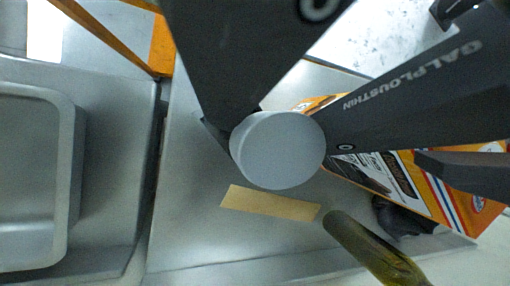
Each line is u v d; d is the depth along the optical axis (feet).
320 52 1.016
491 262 1.351
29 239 0.719
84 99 0.752
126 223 0.912
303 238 1.064
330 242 1.149
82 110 0.714
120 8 2.800
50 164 0.759
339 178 1.053
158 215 0.761
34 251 0.673
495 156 0.254
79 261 0.807
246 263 0.940
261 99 0.174
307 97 0.869
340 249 1.170
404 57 1.226
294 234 1.034
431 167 0.268
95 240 0.883
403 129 0.177
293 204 0.978
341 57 1.067
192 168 0.764
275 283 0.849
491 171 0.223
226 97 0.183
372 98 0.197
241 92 0.169
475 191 0.235
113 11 2.781
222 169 0.808
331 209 1.087
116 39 1.472
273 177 0.214
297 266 0.972
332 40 1.024
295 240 1.047
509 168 0.216
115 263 0.824
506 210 1.593
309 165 0.227
